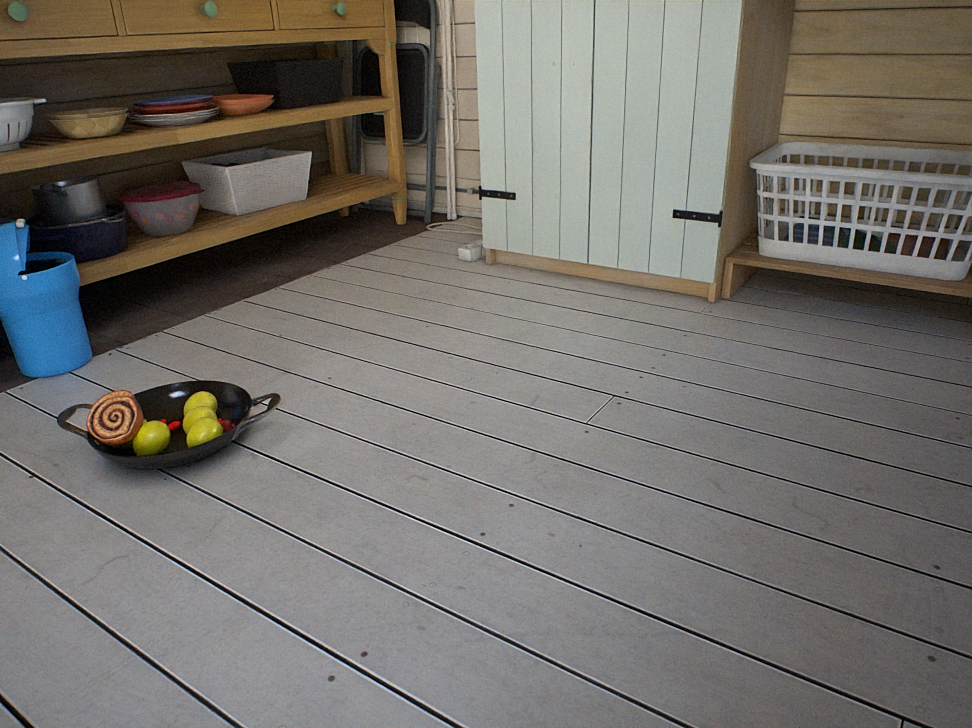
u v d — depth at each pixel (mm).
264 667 878
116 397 1320
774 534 1074
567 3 1866
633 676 848
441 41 2713
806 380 1532
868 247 1787
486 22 2016
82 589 1014
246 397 1437
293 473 1270
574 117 1974
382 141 2929
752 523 1100
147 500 1208
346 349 1762
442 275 2268
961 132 1926
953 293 1672
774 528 1087
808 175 1782
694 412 1419
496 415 1436
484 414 1441
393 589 997
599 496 1178
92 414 1302
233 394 1472
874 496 1149
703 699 815
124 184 2367
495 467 1266
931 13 1866
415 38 2795
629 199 1973
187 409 1406
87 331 1933
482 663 874
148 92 2370
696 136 1808
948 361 1587
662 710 804
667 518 1119
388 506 1174
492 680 850
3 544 1111
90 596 1000
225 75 2593
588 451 1303
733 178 1870
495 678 853
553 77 1965
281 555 1069
